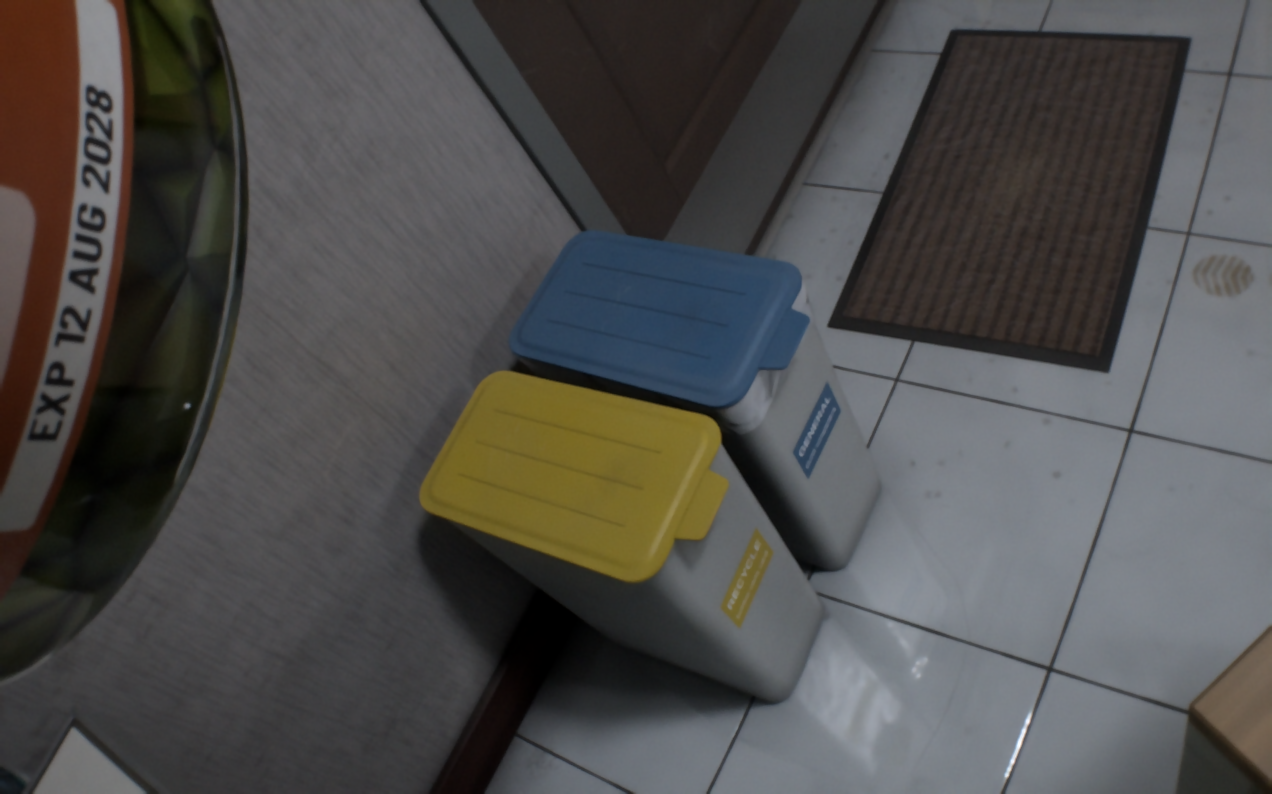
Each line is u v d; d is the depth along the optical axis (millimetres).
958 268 1368
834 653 1167
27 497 61
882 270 1419
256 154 842
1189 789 399
